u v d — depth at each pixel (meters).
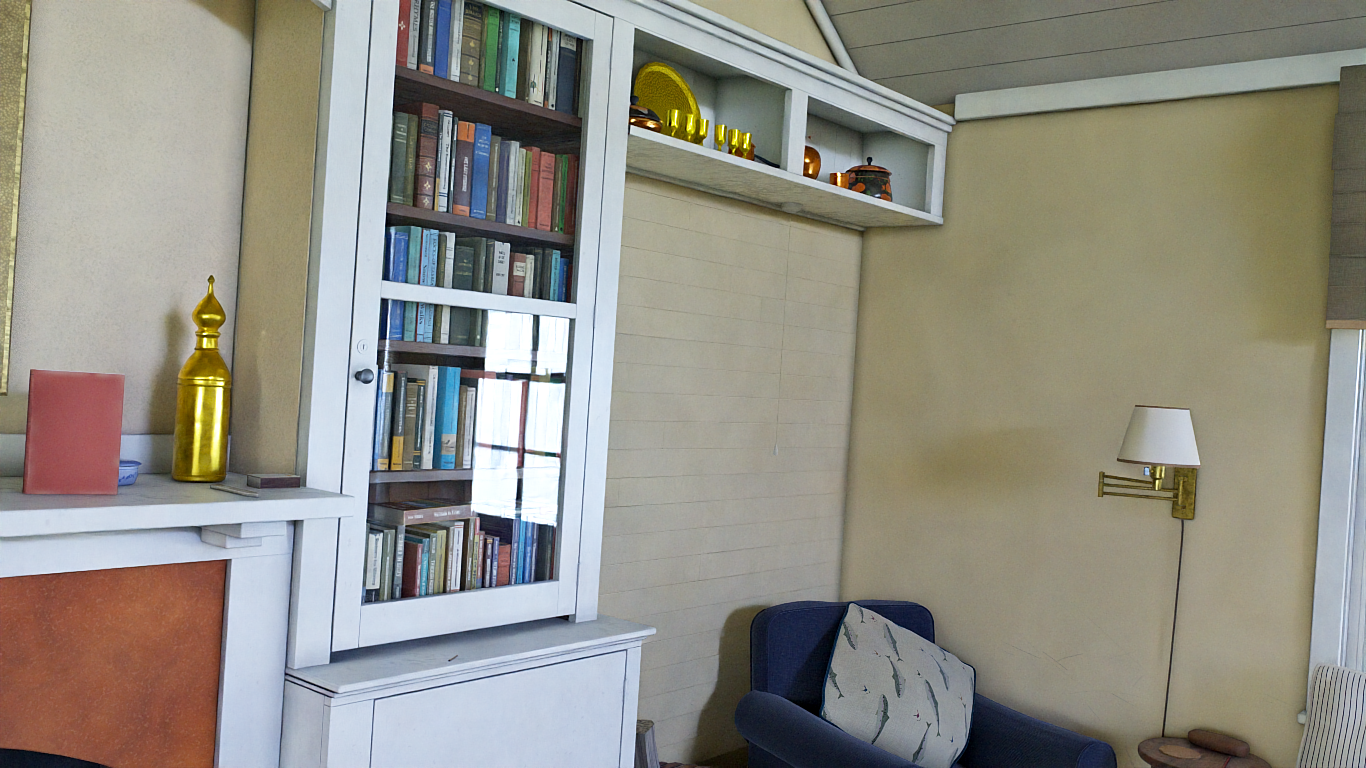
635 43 3.105
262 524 1.955
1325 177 3.159
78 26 2.072
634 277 3.217
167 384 2.225
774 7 3.634
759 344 3.663
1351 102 3.044
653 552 3.334
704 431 3.479
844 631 3.467
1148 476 3.427
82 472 1.840
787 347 3.777
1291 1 3.067
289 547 2.153
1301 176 3.197
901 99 3.595
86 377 1.838
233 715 2.086
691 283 3.400
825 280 3.922
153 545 1.961
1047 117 3.667
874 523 4.006
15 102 1.964
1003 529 3.707
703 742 3.551
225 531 1.957
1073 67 3.544
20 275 2.021
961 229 3.841
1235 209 3.302
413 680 2.190
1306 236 3.183
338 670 2.154
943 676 3.388
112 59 2.119
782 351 3.757
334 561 2.196
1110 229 3.526
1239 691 3.246
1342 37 3.087
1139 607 3.428
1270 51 3.212
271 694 2.140
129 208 2.155
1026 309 3.686
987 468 3.749
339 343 2.181
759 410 3.680
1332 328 3.068
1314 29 3.103
